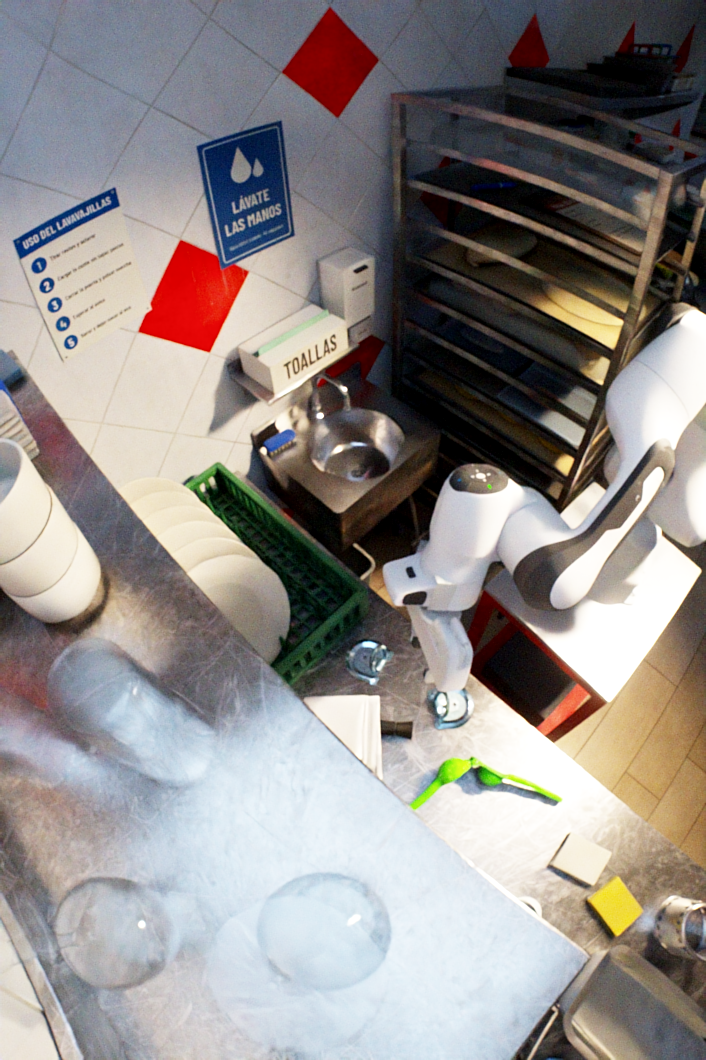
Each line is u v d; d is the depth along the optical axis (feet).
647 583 3.762
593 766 5.418
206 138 2.573
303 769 1.205
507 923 0.944
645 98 3.737
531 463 4.584
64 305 2.645
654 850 2.509
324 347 3.863
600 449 5.081
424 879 1.033
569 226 3.126
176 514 3.344
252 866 1.069
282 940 0.958
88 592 1.432
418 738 3.133
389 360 5.395
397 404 4.879
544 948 0.890
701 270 6.546
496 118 2.582
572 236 2.970
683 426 1.874
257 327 3.874
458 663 2.157
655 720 5.625
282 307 3.927
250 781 1.191
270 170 3.029
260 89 2.537
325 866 1.065
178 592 1.506
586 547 1.842
